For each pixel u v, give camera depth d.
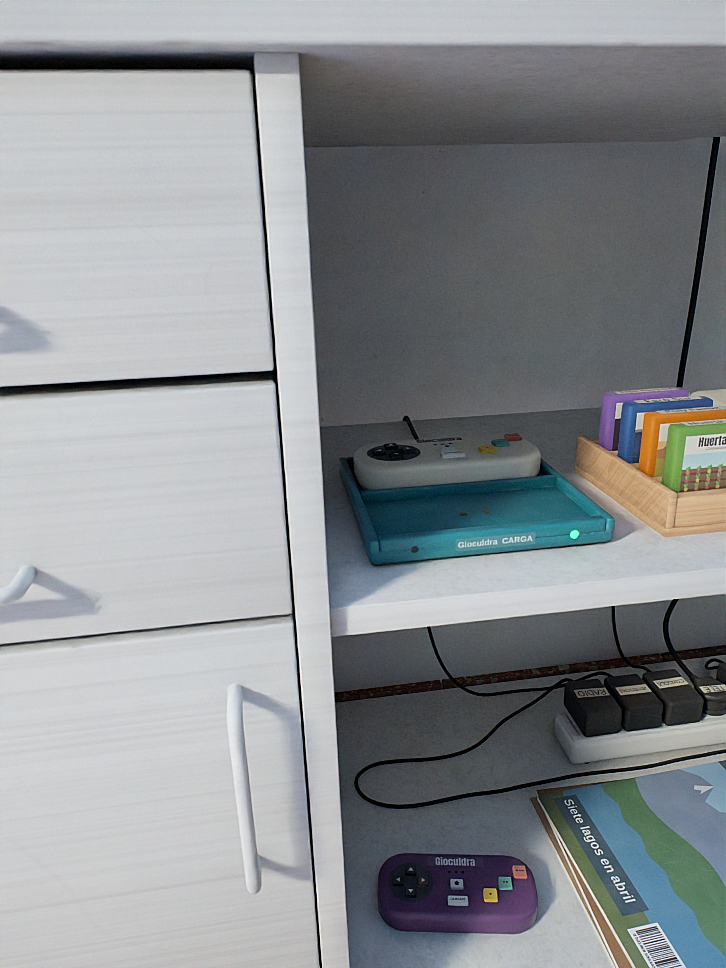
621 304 0.799
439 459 0.514
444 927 0.601
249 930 0.446
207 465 0.340
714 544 0.448
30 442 0.324
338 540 0.469
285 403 0.337
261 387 0.332
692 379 0.844
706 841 0.668
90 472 0.333
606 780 0.763
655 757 0.792
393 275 0.749
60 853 0.404
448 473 0.509
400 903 0.610
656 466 0.490
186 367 0.323
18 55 0.281
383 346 0.773
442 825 0.713
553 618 0.930
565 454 0.621
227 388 0.330
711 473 0.465
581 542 0.445
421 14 0.280
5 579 0.344
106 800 0.396
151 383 0.341
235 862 0.426
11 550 0.339
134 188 0.295
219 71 0.286
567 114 0.502
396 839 0.698
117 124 0.287
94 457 0.331
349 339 0.765
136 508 0.342
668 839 0.671
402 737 0.834
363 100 0.415
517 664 0.946
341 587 0.409
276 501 0.352
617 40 0.295
